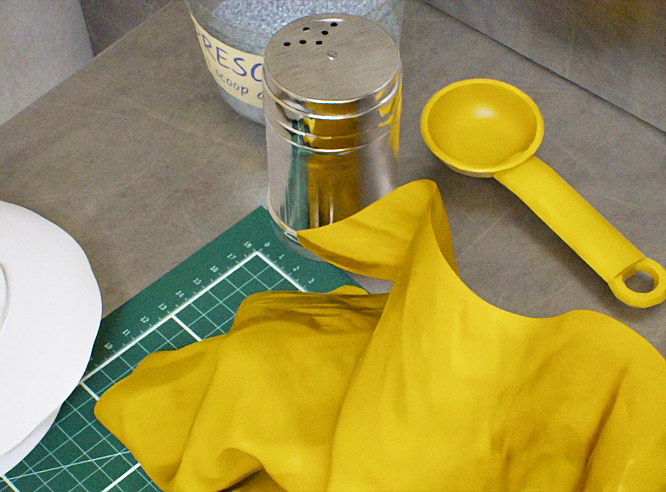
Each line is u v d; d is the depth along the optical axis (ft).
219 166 2.366
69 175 2.368
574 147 2.356
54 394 1.905
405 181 2.328
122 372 2.116
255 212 2.290
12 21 3.557
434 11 2.566
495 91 2.364
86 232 2.293
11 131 2.434
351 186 2.101
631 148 2.349
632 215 2.264
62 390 1.911
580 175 2.319
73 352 1.940
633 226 2.251
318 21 2.085
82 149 2.402
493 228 2.261
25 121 2.447
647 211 2.268
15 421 1.876
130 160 2.383
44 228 2.084
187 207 2.316
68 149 2.404
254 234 2.263
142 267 2.246
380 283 2.206
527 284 2.192
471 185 2.317
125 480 2.007
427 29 2.539
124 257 2.259
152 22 2.581
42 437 2.043
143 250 2.266
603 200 2.285
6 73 3.633
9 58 3.614
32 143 2.415
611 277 2.152
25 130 2.434
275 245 2.247
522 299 2.175
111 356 2.134
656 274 2.157
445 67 2.480
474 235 2.254
